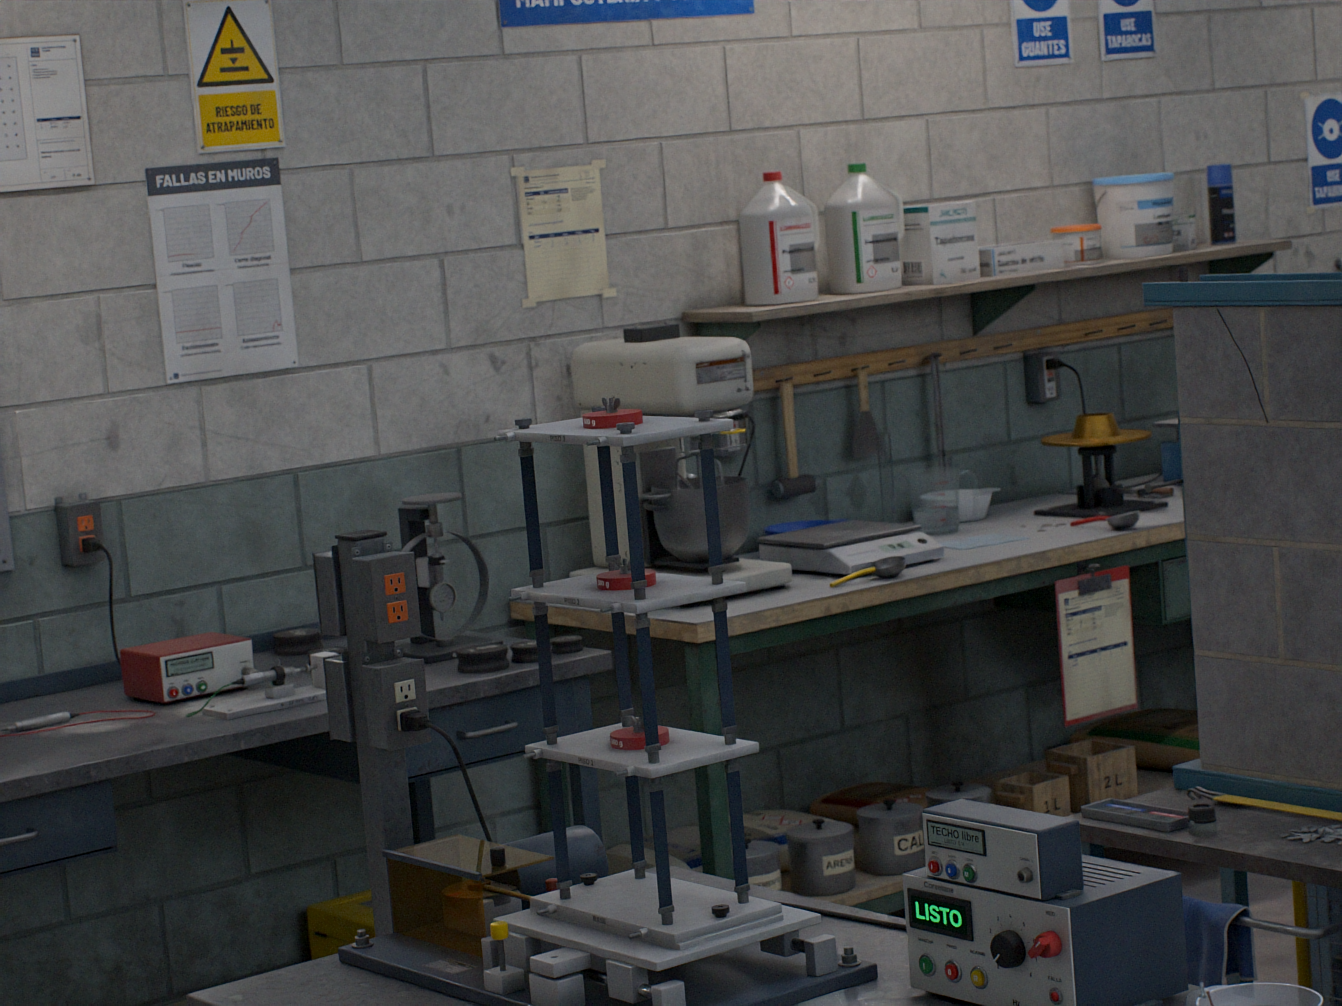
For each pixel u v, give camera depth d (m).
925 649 7.264
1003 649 7.424
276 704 5.473
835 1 6.993
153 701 5.666
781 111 6.909
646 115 6.672
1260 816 5.049
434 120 6.331
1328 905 5.318
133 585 5.950
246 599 6.108
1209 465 5.136
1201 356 5.116
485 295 6.431
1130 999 3.556
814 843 6.312
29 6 5.757
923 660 7.261
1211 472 5.135
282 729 5.361
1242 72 7.856
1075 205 7.504
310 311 6.168
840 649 7.097
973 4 7.260
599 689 6.667
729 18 6.803
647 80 6.669
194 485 6.026
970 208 7.013
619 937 3.739
